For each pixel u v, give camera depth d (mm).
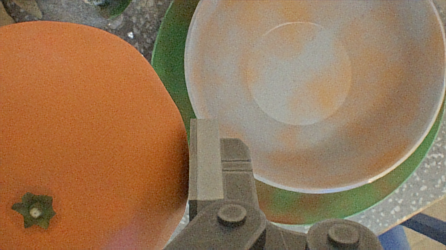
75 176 114
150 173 121
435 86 318
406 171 368
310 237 91
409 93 342
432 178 388
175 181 128
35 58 115
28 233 117
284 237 99
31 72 112
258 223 95
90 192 116
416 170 387
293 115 370
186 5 365
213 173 110
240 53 365
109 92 116
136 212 120
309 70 371
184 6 365
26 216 116
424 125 314
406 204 387
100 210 118
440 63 316
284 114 370
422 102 326
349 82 372
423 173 388
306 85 371
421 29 327
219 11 339
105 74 117
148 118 121
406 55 347
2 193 113
